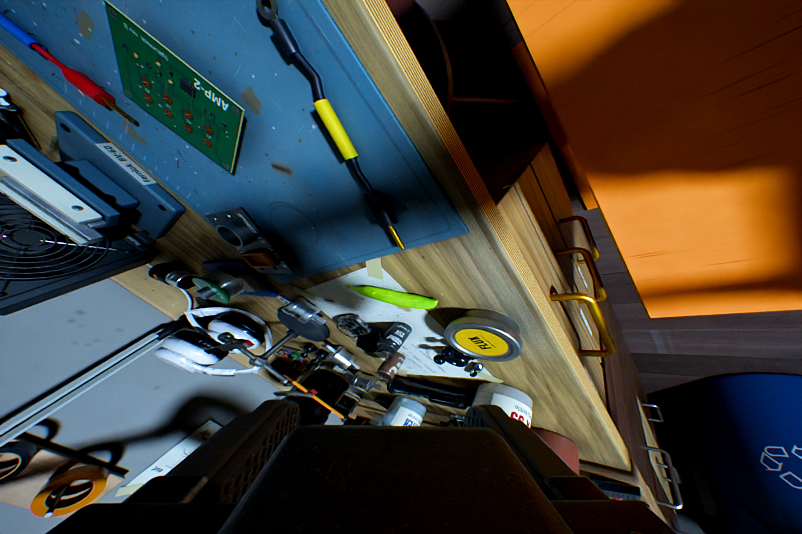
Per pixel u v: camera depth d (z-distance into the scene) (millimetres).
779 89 155
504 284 181
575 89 188
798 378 915
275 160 177
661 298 275
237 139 162
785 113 160
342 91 129
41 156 218
